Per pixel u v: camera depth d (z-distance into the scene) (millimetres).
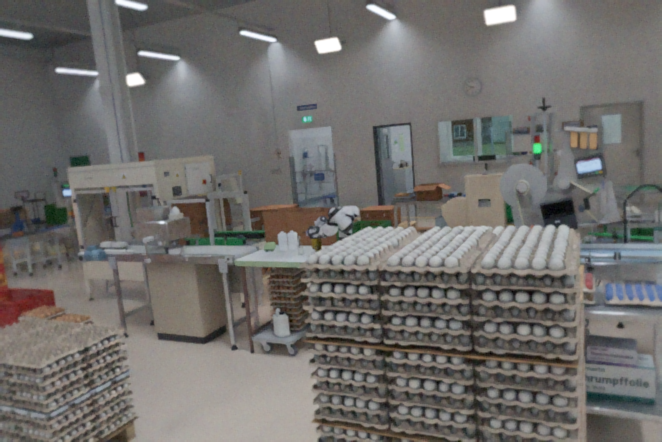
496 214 4622
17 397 2961
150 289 5231
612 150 11378
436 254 1762
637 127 11110
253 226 9850
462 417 1728
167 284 5122
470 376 1715
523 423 1647
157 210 5190
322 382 1954
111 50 7828
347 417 1919
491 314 1633
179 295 5080
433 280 1701
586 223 3725
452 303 1662
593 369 2964
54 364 2928
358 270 1826
